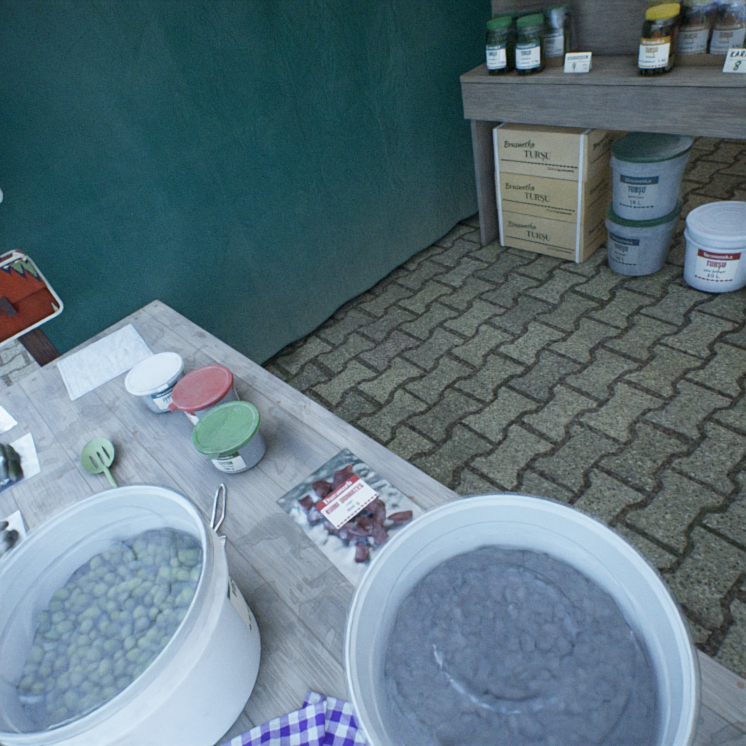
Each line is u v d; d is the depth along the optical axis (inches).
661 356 69.95
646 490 56.59
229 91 66.53
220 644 23.02
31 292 52.01
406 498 32.69
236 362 47.25
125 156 60.91
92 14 54.29
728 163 102.89
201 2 61.18
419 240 100.32
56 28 52.83
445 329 84.27
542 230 90.62
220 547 24.48
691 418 61.86
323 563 30.69
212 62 64.20
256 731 24.90
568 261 90.58
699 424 61.19
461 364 77.38
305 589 29.74
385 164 88.10
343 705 24.93
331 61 73.99
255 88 68.01
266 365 87.55
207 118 66.18
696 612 46.94
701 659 23.24
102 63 56.22
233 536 33.46
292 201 78.36
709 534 51.64
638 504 55.63
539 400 69.15
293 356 87.63
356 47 75.71
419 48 83.11
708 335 70.91
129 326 56.24
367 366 81.73
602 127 70.76
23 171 54.85
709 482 55.58
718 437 59.27
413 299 92.22
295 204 78.98
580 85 69.60
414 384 76.35
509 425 67.20
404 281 97.10
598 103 69.32
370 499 31.95
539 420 66.53
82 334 64.78
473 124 85.71
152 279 68.83
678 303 76.76
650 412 63.76
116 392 47.88
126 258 65.99
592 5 70.89
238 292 78.03
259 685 26.46
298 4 68.84
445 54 87.34
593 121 71.15
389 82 82.33
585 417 65.31
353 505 31.90
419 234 99.59
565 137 78.17
